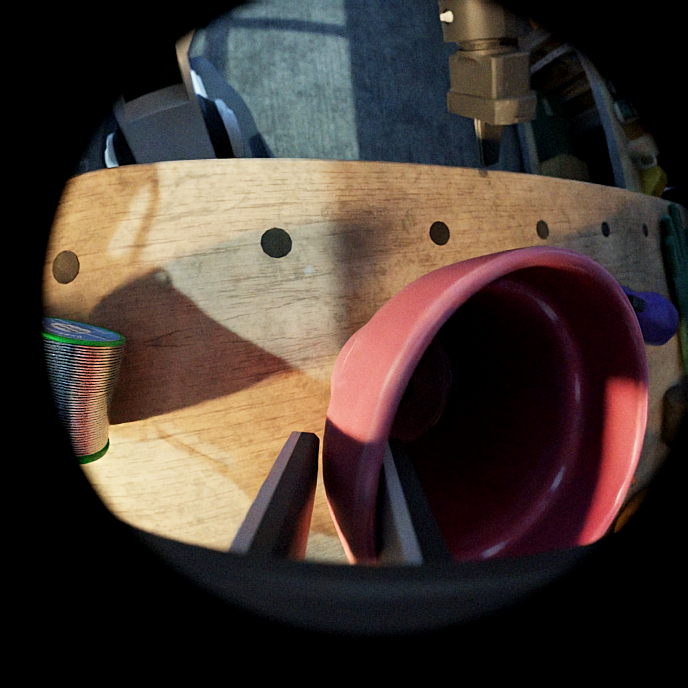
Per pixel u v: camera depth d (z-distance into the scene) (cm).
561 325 13.2
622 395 11.8
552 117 135.8
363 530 6.1
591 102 139.5
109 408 12.2
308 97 104.4
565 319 12.9
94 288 13.7
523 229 25.2
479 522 13.3
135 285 14.5
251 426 16.9
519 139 138.5
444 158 127.6
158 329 15.0
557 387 14.5
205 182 15.8
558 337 13.5
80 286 13.4
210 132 37.0
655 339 27.3
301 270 18.0
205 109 36.2
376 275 19.9
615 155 98.5
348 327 19.1
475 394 19.1
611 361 12.0
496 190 24.0
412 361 6.6
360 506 6.1
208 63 75.7
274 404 17.4
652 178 97.8
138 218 14.5
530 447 15.1
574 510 12.0
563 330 13.3
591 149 147.7
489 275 7.4
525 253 7.9
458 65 28.0
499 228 24.1
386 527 5.8
